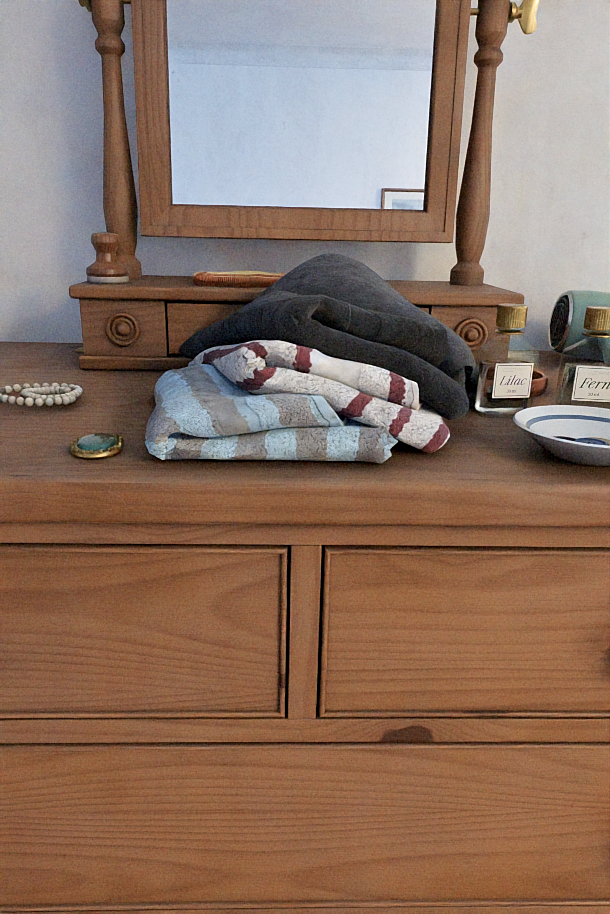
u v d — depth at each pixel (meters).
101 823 0.510
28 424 0.514
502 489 0.414
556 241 0.863
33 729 0.479
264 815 0.512
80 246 0.849
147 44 0.695
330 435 0.432
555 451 0.451
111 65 0.704
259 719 0.482
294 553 0.440
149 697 0.475
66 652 0.462
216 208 0.738
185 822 0.512
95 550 0.434
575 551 0.444
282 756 0.495
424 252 0.863
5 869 0.522
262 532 0.435
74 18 0.771
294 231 0.744
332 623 0.460
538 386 0.630
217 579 0.447
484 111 0.726
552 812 0.519
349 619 0.459
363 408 0.445
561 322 0.796
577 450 0.432
